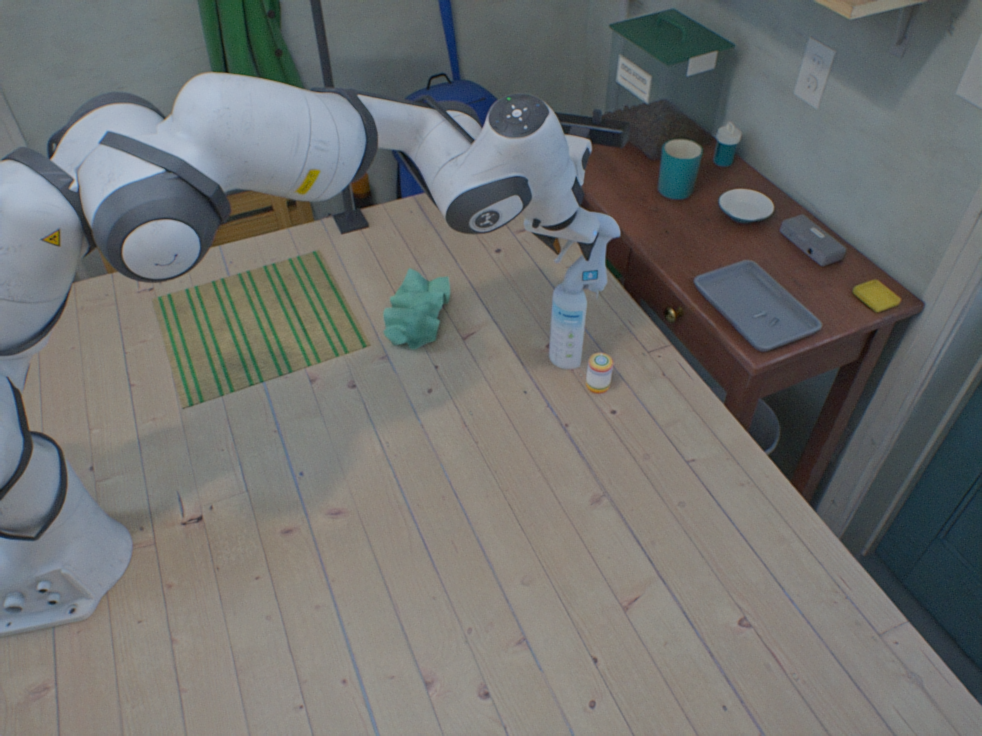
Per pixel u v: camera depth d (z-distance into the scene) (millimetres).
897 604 1934
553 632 1023
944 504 1765
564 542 1115
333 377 1344
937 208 1365
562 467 1206
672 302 1551
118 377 1351
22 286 738
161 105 1886
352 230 1624
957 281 1356
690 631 1022
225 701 968
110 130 743
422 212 1672
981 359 1523
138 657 1008
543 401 1299
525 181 936
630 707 956
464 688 975
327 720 951
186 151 737
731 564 1088
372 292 1495
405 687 977
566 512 1150
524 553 1104
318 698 969
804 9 1501
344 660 1002
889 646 1004
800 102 1582
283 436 1256
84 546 1024
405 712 956
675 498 1164
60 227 727
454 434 1254
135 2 1722
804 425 1881
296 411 1292
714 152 1780
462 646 1012
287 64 1787
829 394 1637
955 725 936
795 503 1155
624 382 1326
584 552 1104
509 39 2158
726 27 1713
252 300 1479
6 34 1660
